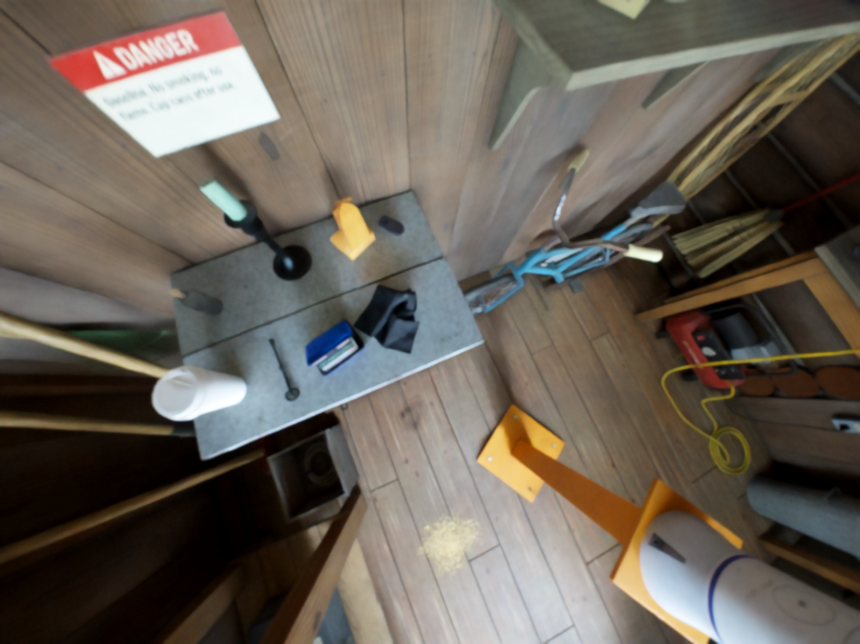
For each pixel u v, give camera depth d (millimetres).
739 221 1082
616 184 1081
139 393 972
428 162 558
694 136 933
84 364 653
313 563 725
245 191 442
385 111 414
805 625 264
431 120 463
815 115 808
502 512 1196
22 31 196
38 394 671
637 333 1457
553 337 1429
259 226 408
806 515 1017
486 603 1097
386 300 529
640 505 1224
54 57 216
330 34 295
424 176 594
